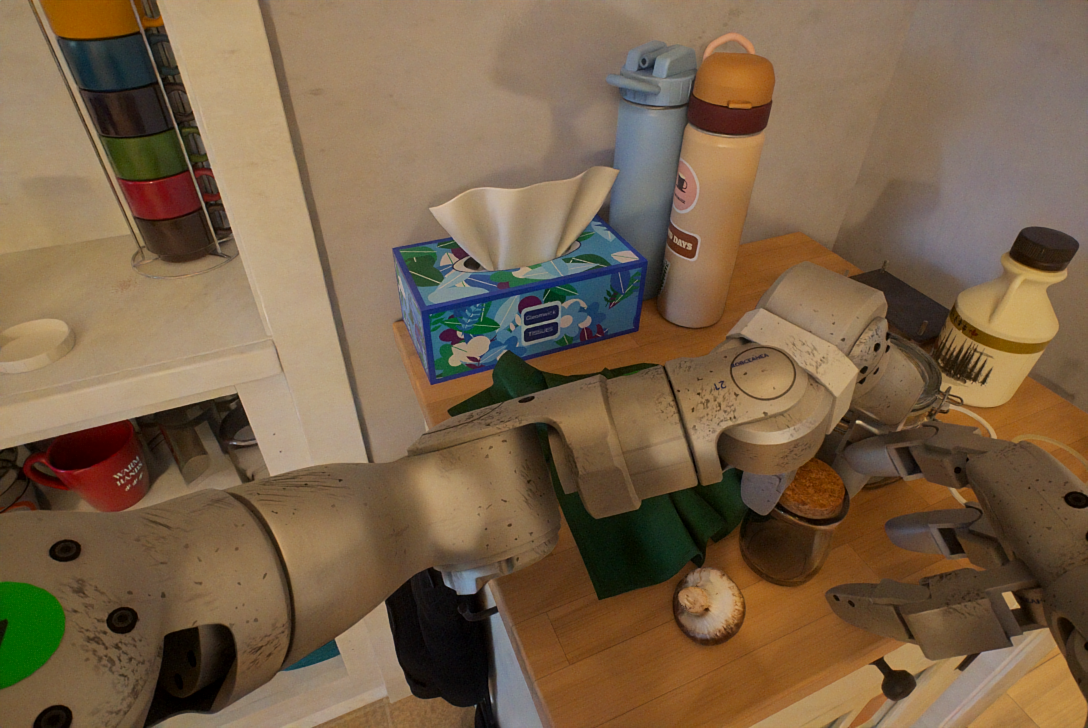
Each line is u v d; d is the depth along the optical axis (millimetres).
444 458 265
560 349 637
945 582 287
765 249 815
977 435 326
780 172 796
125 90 618
